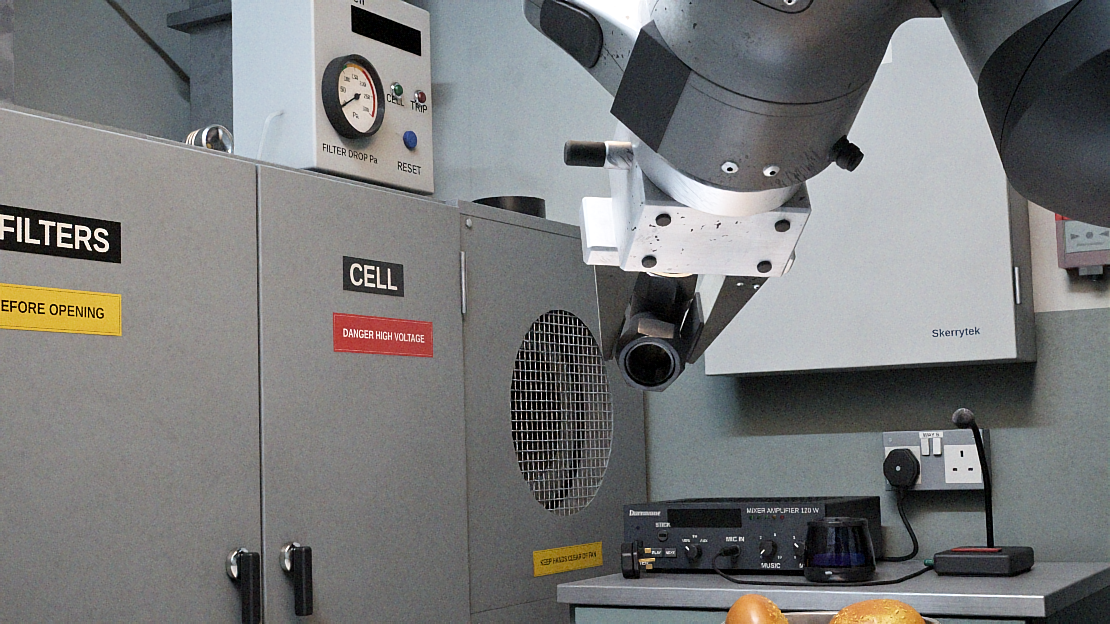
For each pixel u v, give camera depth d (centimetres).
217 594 154.9
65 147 141.6
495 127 263.3
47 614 136.0
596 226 63.0
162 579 148.4
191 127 242.8
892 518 224.1
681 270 61.2
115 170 146.8
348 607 173.2
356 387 177.2
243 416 160.1
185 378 153.1
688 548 207.5
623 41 54.5
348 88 185.5
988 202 207.6
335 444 173.1
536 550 210.9
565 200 255.3
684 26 51.4
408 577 183.5
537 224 217.3
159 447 149.3
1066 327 213.2
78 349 141.2
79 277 141.9
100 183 145.0
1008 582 184.4
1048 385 213.9
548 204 257.0
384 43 194.7
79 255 142.1
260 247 164.4
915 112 213.5
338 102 182.1
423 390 188.9
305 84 182.3
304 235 170.9
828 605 181.0
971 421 193.2
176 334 152.4
